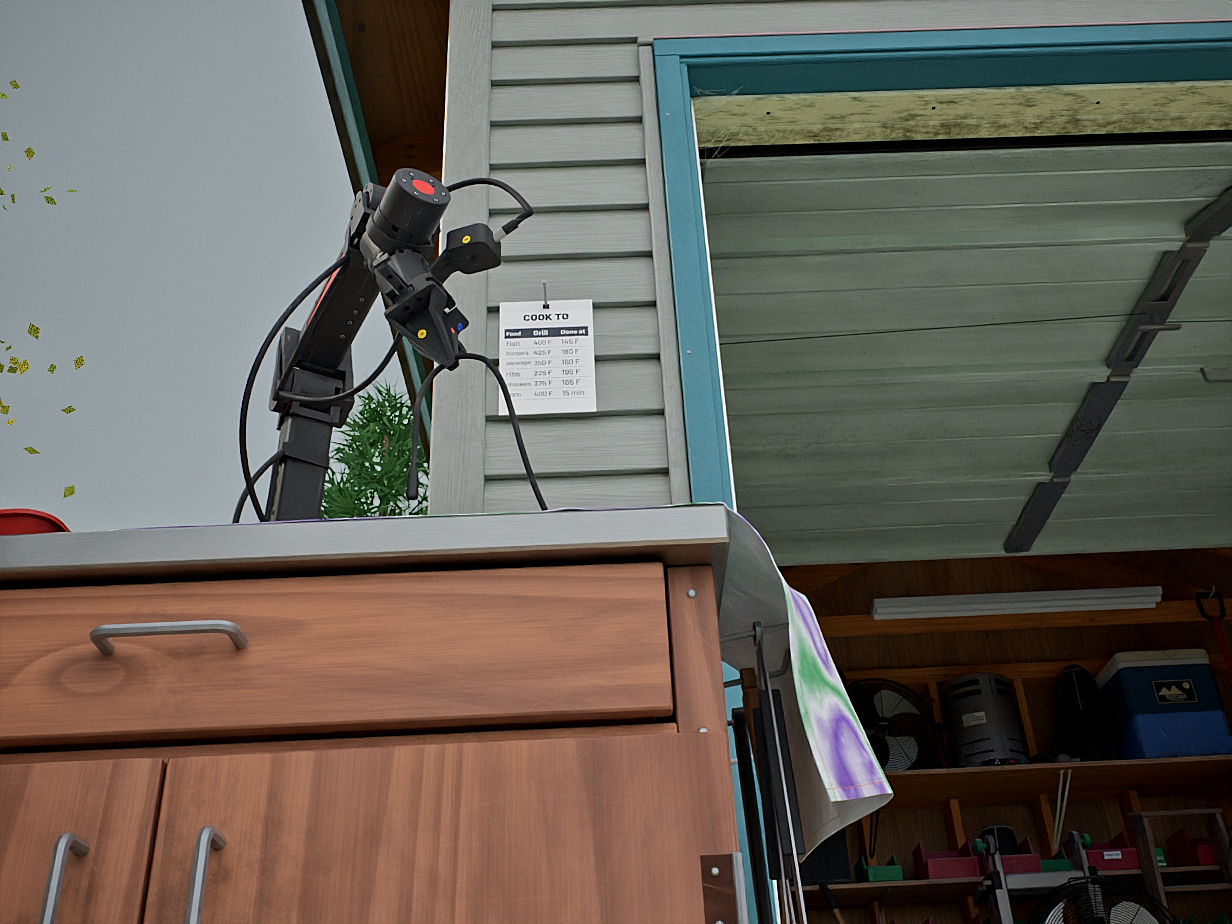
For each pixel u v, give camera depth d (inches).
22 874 33.67
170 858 33.91
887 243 111.60
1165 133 92.79
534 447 69.36
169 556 37.89
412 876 33.68
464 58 85.48
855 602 246.30
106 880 33.60
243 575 38.66
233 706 36.20
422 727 37.49
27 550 37.99
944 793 216.79
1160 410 140.19
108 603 37.92
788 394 133.77
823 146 92.03
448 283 74.96
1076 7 89.21
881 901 207.87
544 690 36.49
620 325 73.91
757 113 88.22
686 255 75.20
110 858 33.90
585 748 35.57
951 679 231.97
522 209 79.02
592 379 71.60
